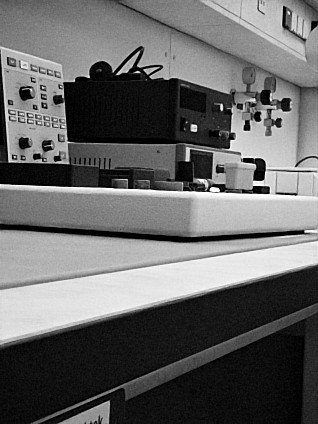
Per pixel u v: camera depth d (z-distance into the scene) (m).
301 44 2.534
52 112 1.284
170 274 0.313
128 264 0.324
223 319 0.283
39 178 0.528
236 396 0.826
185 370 0.378
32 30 1.569
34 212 0.522
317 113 3.184
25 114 1.216
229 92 2.521
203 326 0.267
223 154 1.436
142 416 0.869
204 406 0.840
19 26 1.531
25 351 0.176
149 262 0.340
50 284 0.267
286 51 2.412
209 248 0.433
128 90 1.352
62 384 0.190
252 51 2.434
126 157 1.341
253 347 0.818
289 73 2.847
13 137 1.185
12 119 1.183
